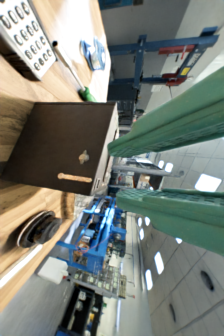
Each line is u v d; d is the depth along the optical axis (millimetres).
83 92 200
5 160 105
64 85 162
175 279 2701
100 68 239
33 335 1702
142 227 6628
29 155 104
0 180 105
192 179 2905
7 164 105
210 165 2396
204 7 992
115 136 132
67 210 247
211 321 1687
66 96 172
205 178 2452
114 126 122
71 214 248
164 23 1141
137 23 1163
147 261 4697
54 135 105
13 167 103
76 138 100
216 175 2185
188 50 1134
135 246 6018
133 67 1778
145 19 1122
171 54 1167
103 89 328
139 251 5580
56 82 146
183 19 1094
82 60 192
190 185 2933
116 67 1811
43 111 116
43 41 104
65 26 140
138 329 3217
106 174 124
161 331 2792
